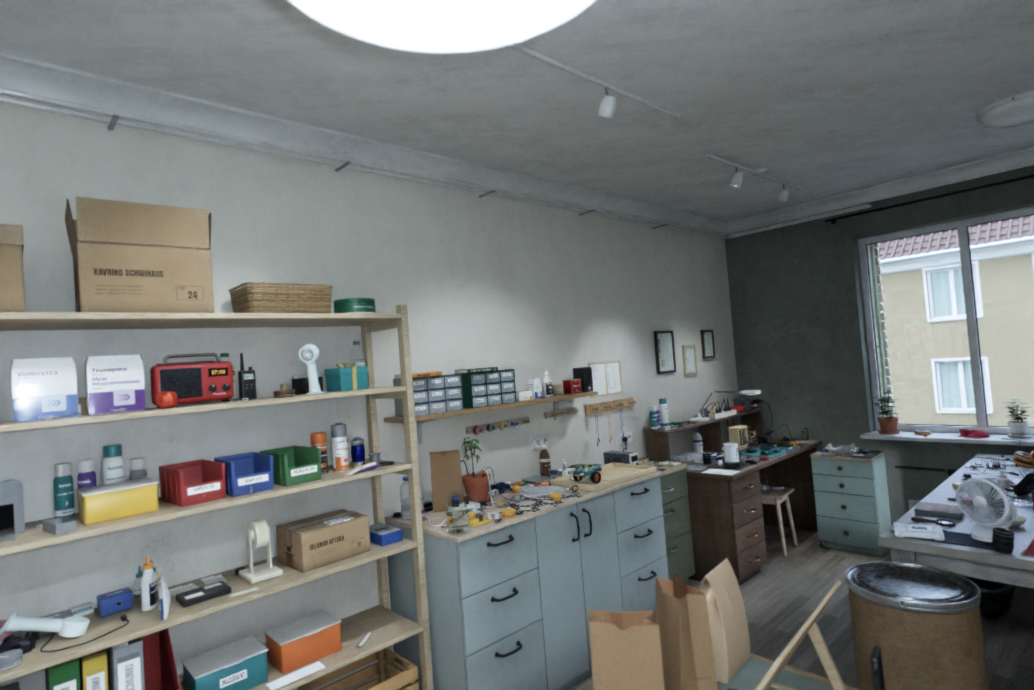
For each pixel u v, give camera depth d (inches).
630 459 143.31
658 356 177.63
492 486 125.85
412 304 119.55
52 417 68.65
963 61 98.84
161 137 90.62
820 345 191.23
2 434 75.57
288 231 103.06
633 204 171.25
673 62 90.94
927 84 106.75
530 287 143.32
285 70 84.72
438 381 114.82
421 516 99.91
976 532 92.87
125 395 77.65
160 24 72.16
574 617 111.72
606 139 120.91
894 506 177.59
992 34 90.61
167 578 86.67
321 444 94.92
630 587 124.05
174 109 90.60
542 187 145.94
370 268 113.57
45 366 72.27
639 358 172.26
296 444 101.02
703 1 75.71
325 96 93.37
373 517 110.13
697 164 141.94
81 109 80.02
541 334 144.74
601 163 135.69
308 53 80.74
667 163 139.41
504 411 134.52
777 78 99.32
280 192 102.61
